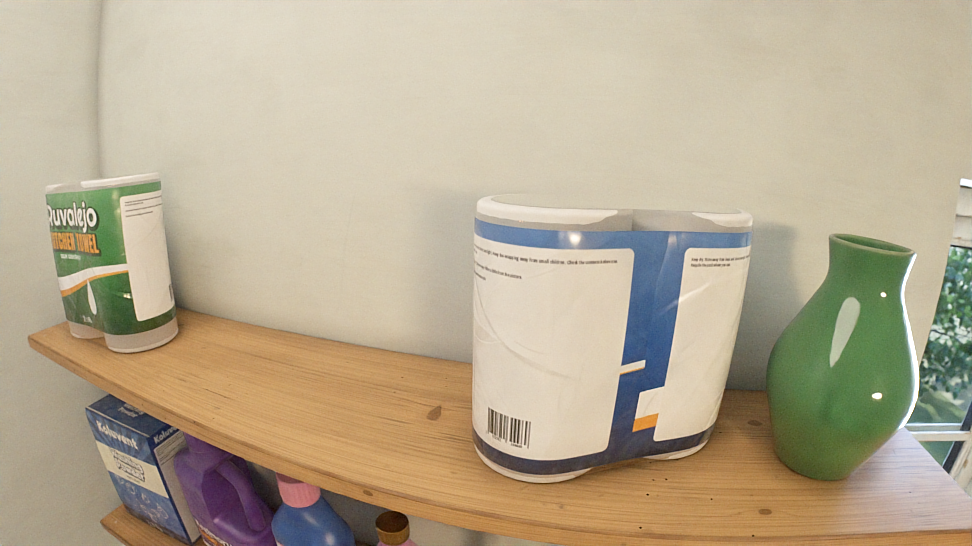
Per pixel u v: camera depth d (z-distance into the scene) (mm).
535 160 443
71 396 594
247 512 506
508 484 312
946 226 330
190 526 573
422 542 619
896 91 319
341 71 472
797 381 274
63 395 578
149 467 526
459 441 365
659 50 384
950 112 302
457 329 510
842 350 250
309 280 549
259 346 523
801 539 226
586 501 291
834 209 370
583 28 398
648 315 288
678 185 412
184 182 576
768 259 402
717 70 373
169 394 388
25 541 462
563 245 263
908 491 239
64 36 507
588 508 284
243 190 547
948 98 300
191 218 587
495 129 446
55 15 480
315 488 459
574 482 313
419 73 451
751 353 428
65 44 513
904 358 229
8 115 446
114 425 524
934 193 328
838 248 267
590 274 270
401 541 421
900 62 309
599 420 301
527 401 292
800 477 285
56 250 446
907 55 305
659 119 401
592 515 277
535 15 406
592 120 419
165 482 534
